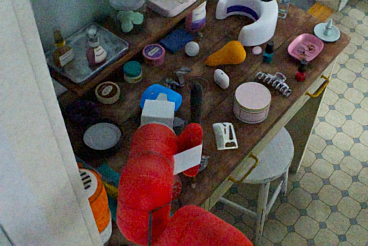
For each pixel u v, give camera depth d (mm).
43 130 521
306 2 3073
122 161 1250
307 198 2253
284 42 1592
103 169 1224
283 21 1648
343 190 2306
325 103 2604
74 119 1281
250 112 1339
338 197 2280
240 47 1457
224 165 1287
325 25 1655
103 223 910
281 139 1863
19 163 514
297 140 2143
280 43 1583
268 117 1400
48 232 640
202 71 1466
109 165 1238
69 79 1106
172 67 1459
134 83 1404
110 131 1259
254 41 1542
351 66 2795
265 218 2013
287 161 1809
